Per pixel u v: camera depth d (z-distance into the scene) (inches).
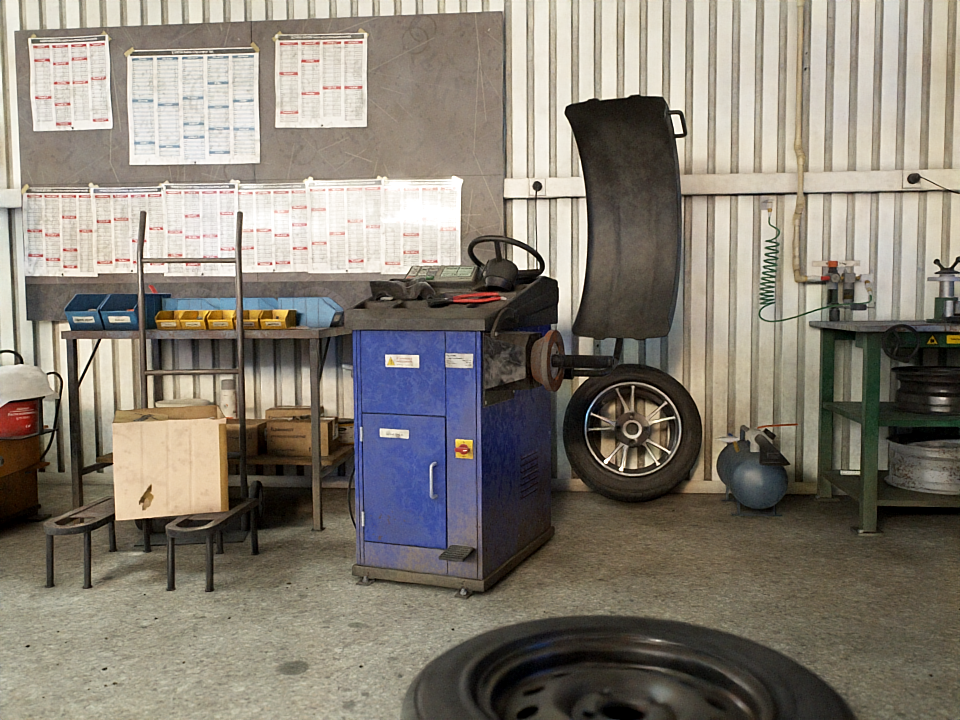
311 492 163.76
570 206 159.73
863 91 153.33
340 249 161.31
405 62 157.83
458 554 102.62
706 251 158.03
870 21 152.40
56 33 163.89
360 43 158.26
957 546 125.42
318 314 144.53
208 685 81.98
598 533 133.78
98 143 164.57
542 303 122.09
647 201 136.95
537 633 54.00
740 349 158.51
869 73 153.02
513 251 161.33
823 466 154.19
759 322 157.93
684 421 150.29
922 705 76.90
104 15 166.52
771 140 155.44
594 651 53.89
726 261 157.67
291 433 147.58
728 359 159.14
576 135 132.69
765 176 154.03
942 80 151.91
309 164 160.87
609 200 139.07
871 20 152.38
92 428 171.92
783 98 155.34
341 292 161.93
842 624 95.99
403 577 109.86
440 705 44.55
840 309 156.29
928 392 137.19
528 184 158.22
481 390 104.88
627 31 156.58
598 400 153.42
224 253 163.36
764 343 158.01
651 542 128.65
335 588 109.23
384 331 109.05
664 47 156.75
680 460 148.51
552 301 126.21
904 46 152.61
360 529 112.27
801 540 129.11
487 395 106.01
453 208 158.45
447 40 156.82
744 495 140.82
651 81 156.77
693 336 159.18
